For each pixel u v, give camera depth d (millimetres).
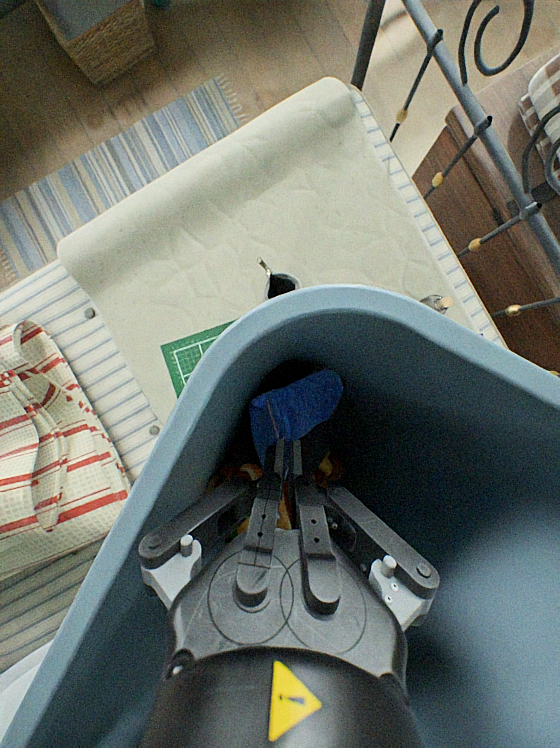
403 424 358
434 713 187
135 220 488
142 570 111
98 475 485
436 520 258
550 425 142
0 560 456
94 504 474
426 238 490
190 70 1076
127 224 489
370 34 458
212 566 107
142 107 1088
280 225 499
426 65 406
